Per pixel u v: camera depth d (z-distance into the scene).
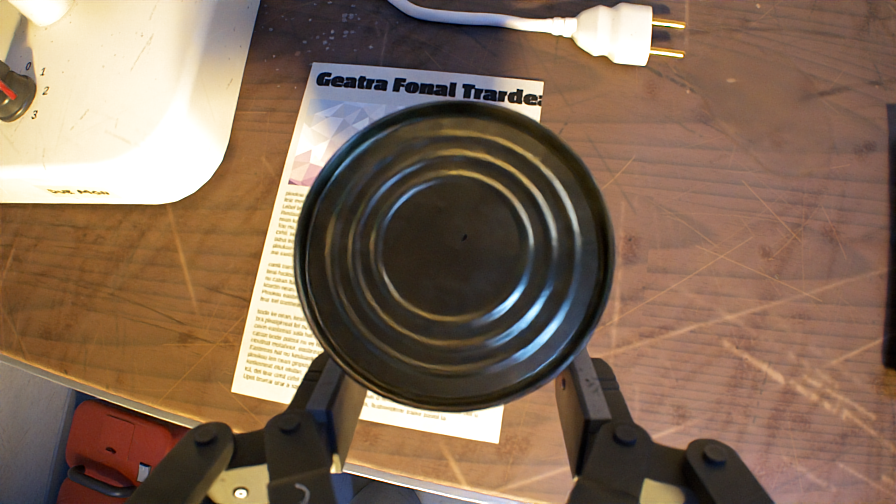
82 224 0.244
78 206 0.247
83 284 0.235
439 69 0.247
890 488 0.180
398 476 0.202
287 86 0.253
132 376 0.221
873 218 0.210
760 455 0.190
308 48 0.258
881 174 0.215
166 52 0.208
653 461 0.100
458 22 0.249
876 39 0.233
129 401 0.219
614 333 0.208
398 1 0.253
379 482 0.975
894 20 0.235
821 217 0.212
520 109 0.237
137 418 0.894
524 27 0.245
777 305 0.205
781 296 0.206
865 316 0.199
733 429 0.194
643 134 0.230
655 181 0.223
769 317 0.204
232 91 0.241
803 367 0.197
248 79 0.256
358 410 0.141
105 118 0.202
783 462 0.188
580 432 0.112
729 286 0.209
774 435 0.192
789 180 0.218
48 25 0.221
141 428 0.885
